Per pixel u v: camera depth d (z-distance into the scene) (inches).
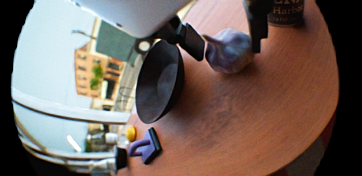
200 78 5.39
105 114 18.01
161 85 8.75
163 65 8.88
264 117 2.47
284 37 2.02
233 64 2.86
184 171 4.53
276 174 13.63
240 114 3.25
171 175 5.21
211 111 4.38
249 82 3.20
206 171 3.56
